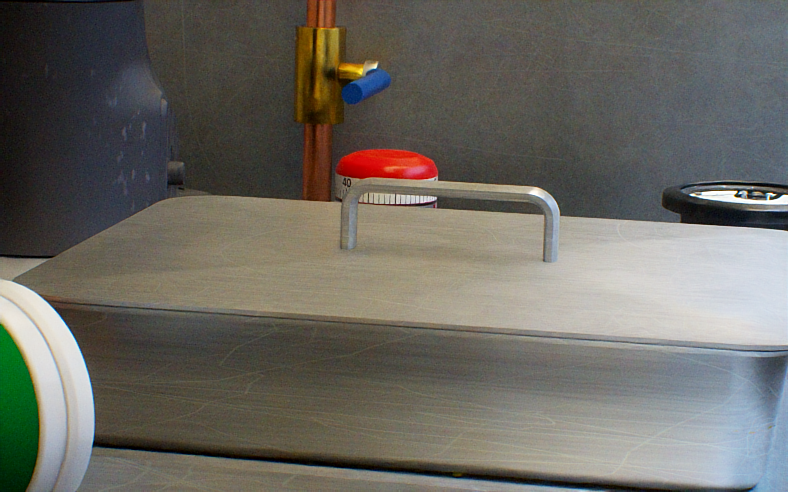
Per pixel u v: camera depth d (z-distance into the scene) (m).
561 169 1.621
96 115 1.215
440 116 1.632
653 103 1.599
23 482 0.743
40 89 1.202
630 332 0.826
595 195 1.620
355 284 0.888
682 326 0.837
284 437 0.870
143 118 1.231
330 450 0.868
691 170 1.602
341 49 1.581
